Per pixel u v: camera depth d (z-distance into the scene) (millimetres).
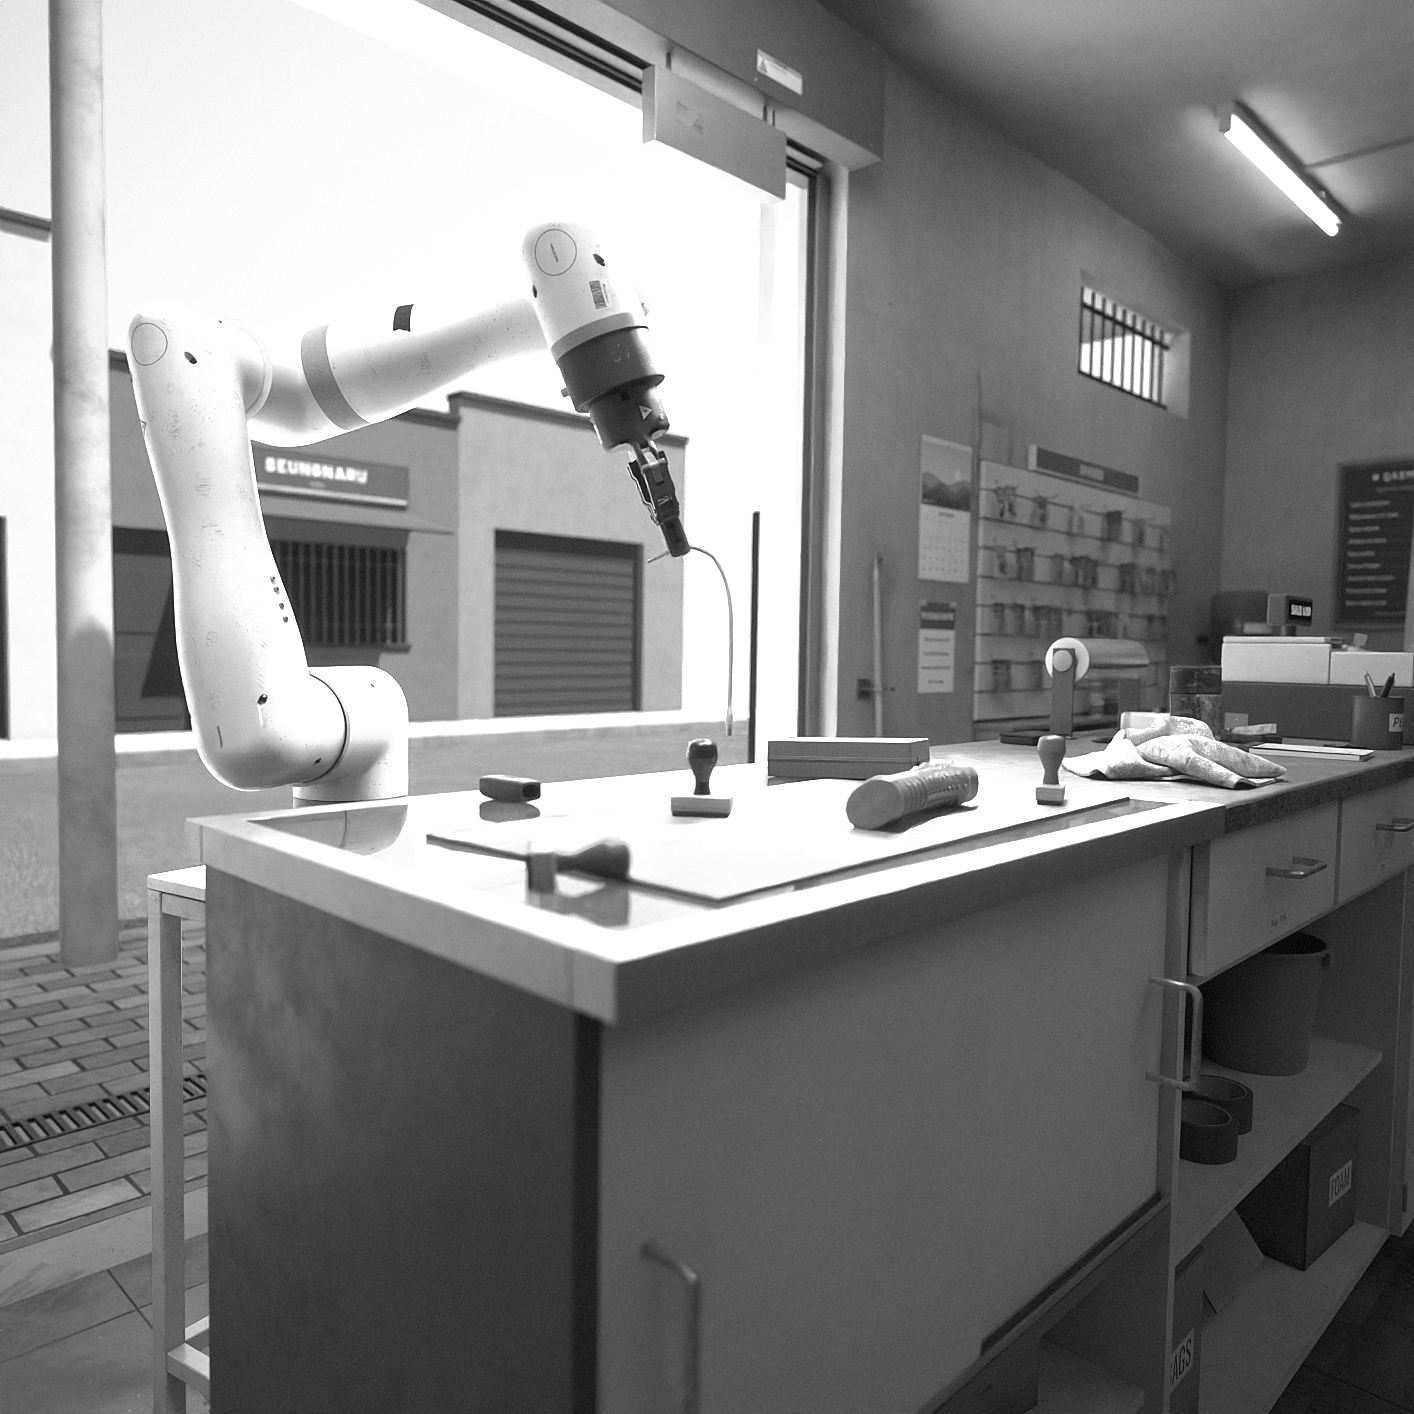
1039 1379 1163
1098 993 1014
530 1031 573
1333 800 1351
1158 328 4937
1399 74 3313
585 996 533
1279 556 5187
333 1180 738
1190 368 4985
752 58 2662
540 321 1106
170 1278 1315
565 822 891
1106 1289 1180
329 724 1185
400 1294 678
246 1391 854
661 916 4295
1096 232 4262
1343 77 3335
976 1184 848
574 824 882
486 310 1226
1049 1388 1149
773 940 598
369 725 1254
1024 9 3007
